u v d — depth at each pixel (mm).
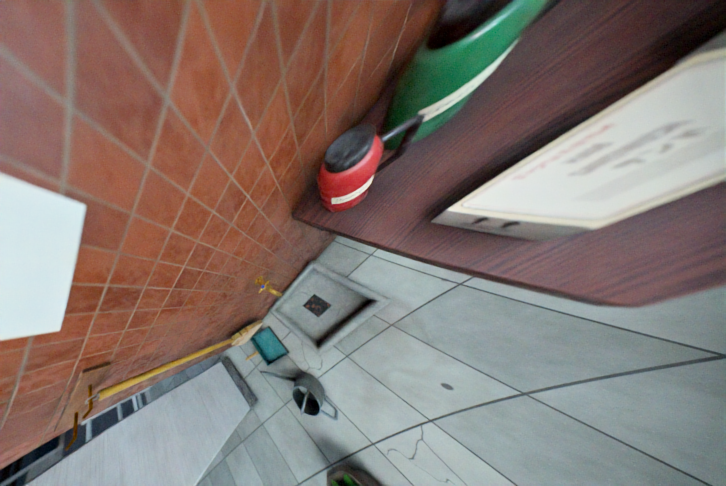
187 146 233
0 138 155
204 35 189
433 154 364
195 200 291
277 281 915
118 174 207
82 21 149
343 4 262
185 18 176
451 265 332
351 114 408
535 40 336
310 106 322
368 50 332
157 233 287
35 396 362
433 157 364
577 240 286
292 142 347
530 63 333
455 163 348
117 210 229
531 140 316
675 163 246
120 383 455
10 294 222
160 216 271
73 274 248
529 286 299
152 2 162
